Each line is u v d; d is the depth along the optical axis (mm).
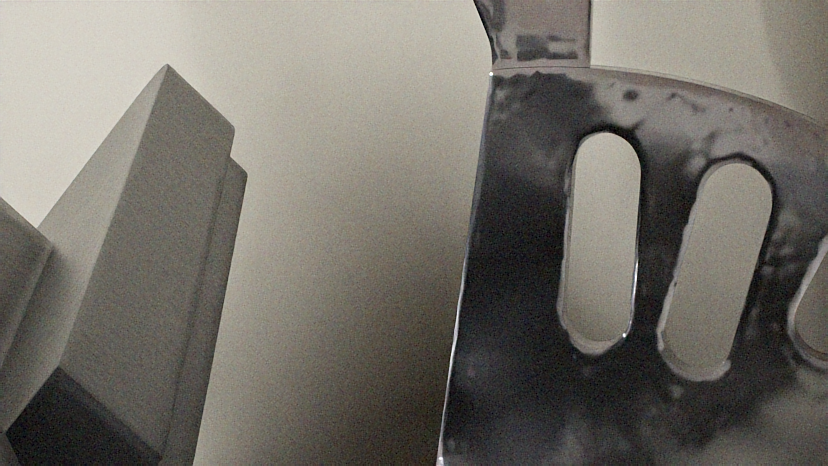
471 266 94
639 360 92
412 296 121
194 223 84
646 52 114
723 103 89
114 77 121
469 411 95
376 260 121
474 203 93
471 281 94
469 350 94
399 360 123
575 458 94
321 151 119
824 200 88
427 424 123
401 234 120
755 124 89
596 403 93
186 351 73
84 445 65
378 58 117
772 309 90
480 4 91
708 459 92
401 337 122
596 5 113
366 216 120
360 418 124
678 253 91
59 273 81
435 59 116
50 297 78
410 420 124
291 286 122
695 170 90
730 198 115
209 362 78
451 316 121
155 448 65
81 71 121
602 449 94
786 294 90
